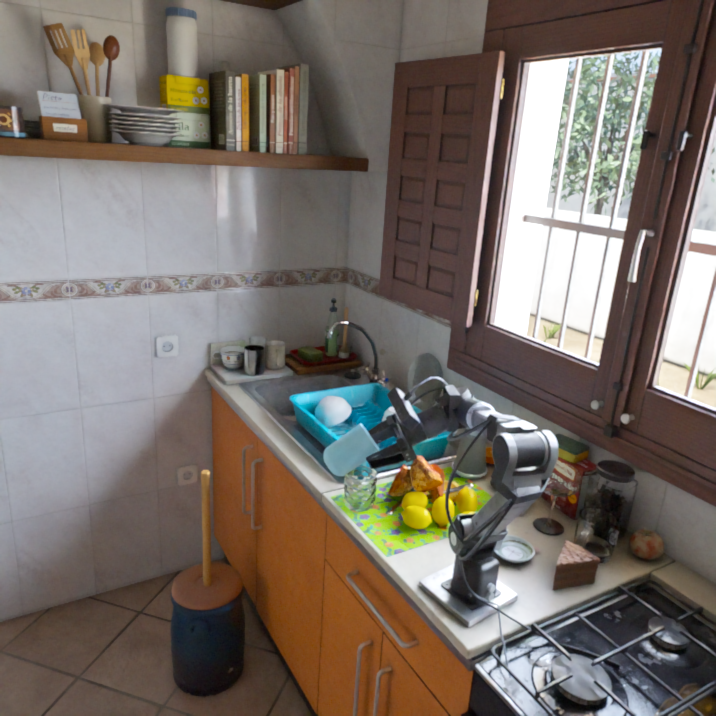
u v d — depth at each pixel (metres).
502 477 1.046
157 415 2.421
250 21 2.155
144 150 1.839
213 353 2.400
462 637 1.182
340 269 2.632
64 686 2.109
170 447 2.490
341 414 1.984
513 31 1.672
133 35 1.993
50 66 1.909
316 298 2.616
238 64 2.177
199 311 2.377
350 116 2.199
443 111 1.862
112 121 1.843
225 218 2.318
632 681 1.144
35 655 2.224
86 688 2.106
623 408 1.493
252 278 2.444
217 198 2.281
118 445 2.380
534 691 1.107
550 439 1.048
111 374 2.283
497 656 1.140
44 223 2.027
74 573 2.451
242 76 1.978
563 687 1.088
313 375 2.451
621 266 1.467
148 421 2.410
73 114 1.840
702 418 1.340
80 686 2.112
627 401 1.494
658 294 1.394
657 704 1.100
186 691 2.102
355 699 1.557
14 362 2.109
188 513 2.624
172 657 2.117
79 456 2.318
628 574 1.394
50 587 2.419
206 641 2.026
